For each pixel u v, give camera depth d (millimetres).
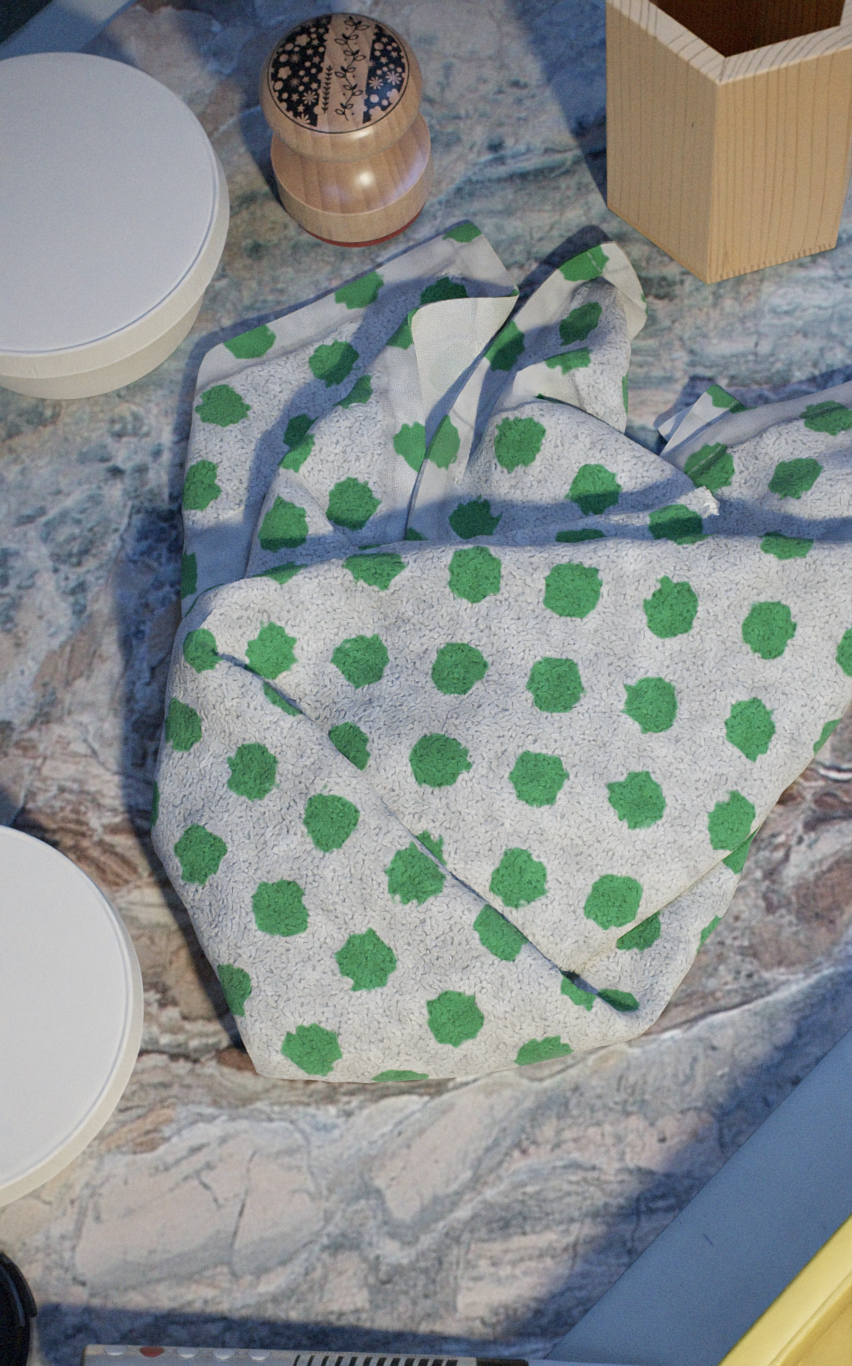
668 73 698
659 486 735
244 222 789
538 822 684
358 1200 683
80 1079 652
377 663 702
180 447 763
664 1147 685
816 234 768
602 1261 675
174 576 748
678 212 754
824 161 732
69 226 739
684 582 702
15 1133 648
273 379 764
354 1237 679
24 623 745
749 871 711
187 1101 694
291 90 734
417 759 687
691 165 727
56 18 821
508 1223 679
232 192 793
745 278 777
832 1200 681
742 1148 687
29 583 749
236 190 793
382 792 689
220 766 691
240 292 781
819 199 750
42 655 741
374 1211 682
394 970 674
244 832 683
